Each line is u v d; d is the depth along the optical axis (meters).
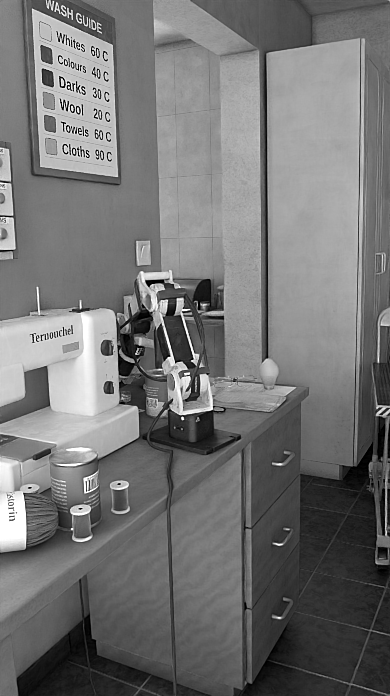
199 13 2.264
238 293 2.980
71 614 1.733
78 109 1.608
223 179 2.916
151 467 1.154
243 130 2.828
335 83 2.658
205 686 1.567
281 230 2.888
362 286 2.781
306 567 2.180
